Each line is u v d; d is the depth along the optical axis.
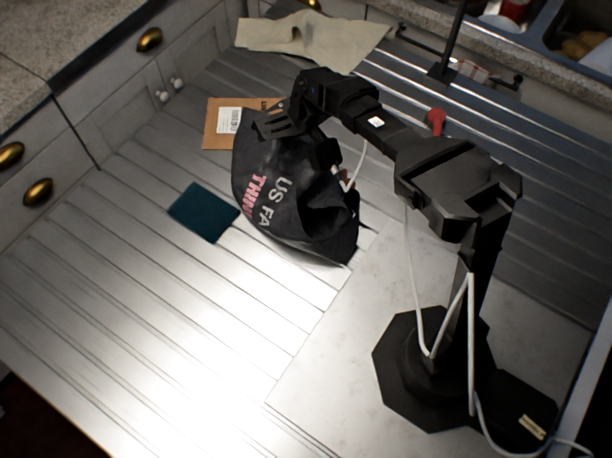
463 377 0.740
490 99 1.131
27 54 1.199
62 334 0.878
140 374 0.834
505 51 1.211
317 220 0.976
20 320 0.877
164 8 1.388
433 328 0.776
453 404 0.791
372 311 0.874
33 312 0.897
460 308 0.592
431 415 0.783
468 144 0.541
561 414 0.806
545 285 0.914
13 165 1.228
